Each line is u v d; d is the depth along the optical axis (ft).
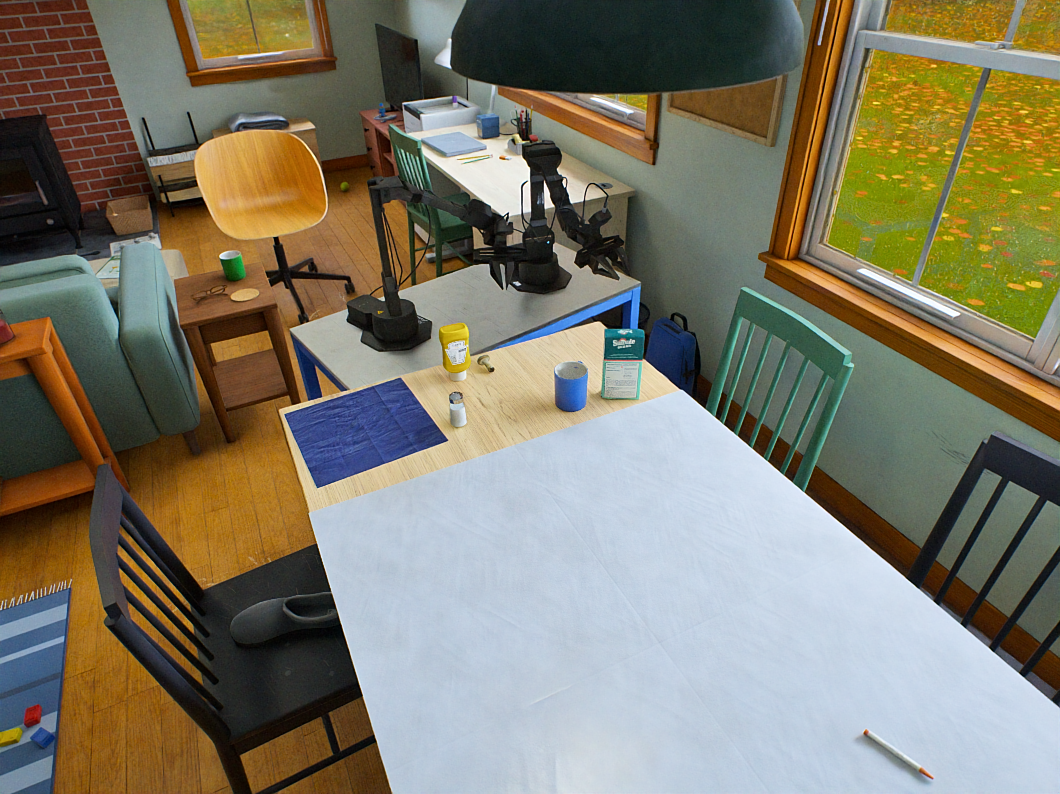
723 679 3.376
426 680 3.423
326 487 4.610
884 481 6.928
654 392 5.389
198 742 5.695
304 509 7.904
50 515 7.955
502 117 12.949
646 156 9.014
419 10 15.447
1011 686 3.298
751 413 8.579
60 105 15.044
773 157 7.084
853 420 7.080
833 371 5.144
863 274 6.576
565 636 3.604
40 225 13.833
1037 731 3.118
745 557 4.000
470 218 6.105
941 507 6.391
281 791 5.354
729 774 3.007
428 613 3.750
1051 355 5.257
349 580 3.954
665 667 3.439
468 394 5.447
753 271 7.832
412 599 3.830
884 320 6.220
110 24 14.772
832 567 3.920
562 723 3.220
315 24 16.565
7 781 5.463
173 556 4.785
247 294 8.374
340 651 4.671
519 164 10.449
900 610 3.670
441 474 4.676
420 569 4.004
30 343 6.539
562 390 5.099
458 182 9.902
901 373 6.385
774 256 7.380
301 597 4.827
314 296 12.351
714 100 7.577
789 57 2.100
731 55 1.947
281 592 5.097
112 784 5.438
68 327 7.172
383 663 3.508
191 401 8.268
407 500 4.479
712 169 7.987
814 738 3.124
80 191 16.044
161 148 16.391
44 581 7.153
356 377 5.959
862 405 6.916
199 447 8.900
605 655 3.505
